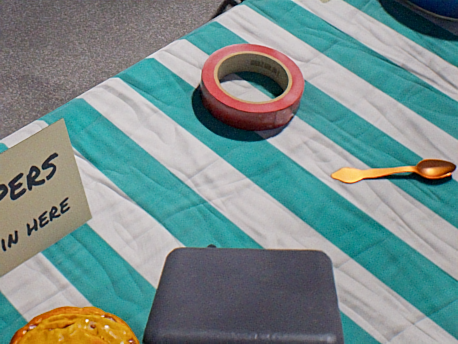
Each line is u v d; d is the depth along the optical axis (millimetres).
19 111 1835
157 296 138
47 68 1948
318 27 888
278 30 884
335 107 790
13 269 646
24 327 594
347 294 623
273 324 124
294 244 663
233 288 138
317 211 690
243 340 122
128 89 813
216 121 777
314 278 139
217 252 152
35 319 598
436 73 827
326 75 827
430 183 711
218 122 776
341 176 718
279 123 765
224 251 153
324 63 841
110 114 785
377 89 809
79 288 632
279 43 867
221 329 124
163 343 124
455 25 890
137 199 703
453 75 824
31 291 630
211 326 125
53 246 665
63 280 638
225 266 146
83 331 581
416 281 630
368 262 647
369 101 796
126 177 723
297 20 898
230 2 2149
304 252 150
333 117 779
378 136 758
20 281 638
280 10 912
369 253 654
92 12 2117
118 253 659
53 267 648
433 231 669
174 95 806
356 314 609
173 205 698
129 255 657
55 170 655
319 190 708
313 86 814
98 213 692
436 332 593
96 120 779
